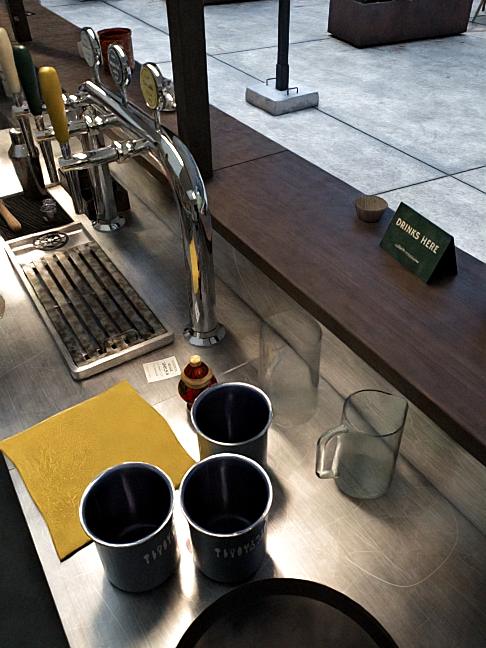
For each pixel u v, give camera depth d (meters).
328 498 0.920
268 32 6.979
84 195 1.677
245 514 0.890
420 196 3.610
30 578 1.727
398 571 0.825
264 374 1.141
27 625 1.622
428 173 3.865
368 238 1.164
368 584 0.811
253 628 0.762
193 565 0.836
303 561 0.839
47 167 1.133
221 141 1.570
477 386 0.838
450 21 6.549
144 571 0.764
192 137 1.305
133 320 1.238
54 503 0.915
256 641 0.750
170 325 1.265
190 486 0.792
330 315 0.974
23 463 0.976
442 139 4.317
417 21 6.388
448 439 0.857
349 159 4.061
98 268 1.397
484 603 0.789
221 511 0.893
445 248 1.002
